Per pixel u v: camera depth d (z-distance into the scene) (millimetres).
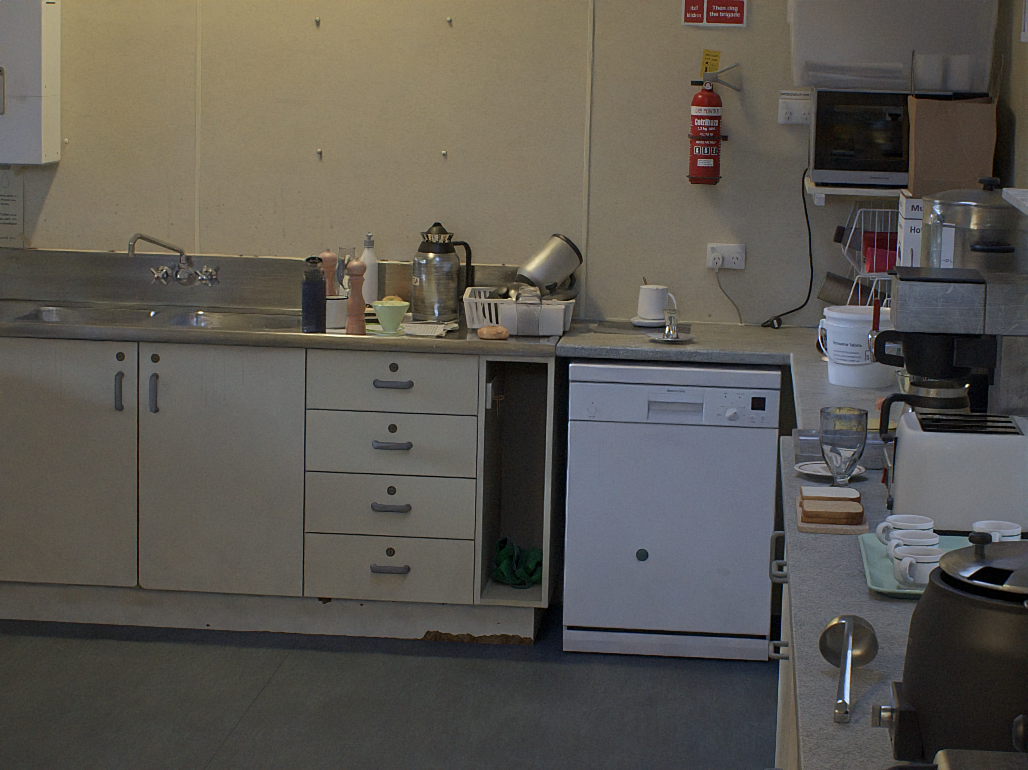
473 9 7464
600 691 6726
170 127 7607
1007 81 6905
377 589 7164
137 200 7651
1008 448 4451
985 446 4454
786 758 4633
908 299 4754
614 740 6275
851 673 3542
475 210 7553
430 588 7148
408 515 7123
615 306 7555
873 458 5148
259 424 7126
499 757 6107
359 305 7108
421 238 7582
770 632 7418
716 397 6945
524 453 7629
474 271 7569
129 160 7634
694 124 7356
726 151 7453
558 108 7483
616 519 7030
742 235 7486
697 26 7407
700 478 6989
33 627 7249
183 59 7572
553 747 6202
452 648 7139
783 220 7467
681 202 7489
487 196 7544
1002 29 7094
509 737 6278
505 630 7195
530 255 7557
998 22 7219
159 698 6545
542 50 7462
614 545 7041
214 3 7537
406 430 7086
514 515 7661
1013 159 6675
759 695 6725
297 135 7572
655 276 7530
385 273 7597
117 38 7582
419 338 7025
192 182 7626
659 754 6165
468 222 7561
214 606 7270
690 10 7397
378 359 7064
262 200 7613
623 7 7419
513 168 7523
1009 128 6807
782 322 7513
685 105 7445
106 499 7203
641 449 6993
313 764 6011
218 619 7274
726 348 6975
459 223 7564
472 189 7545
